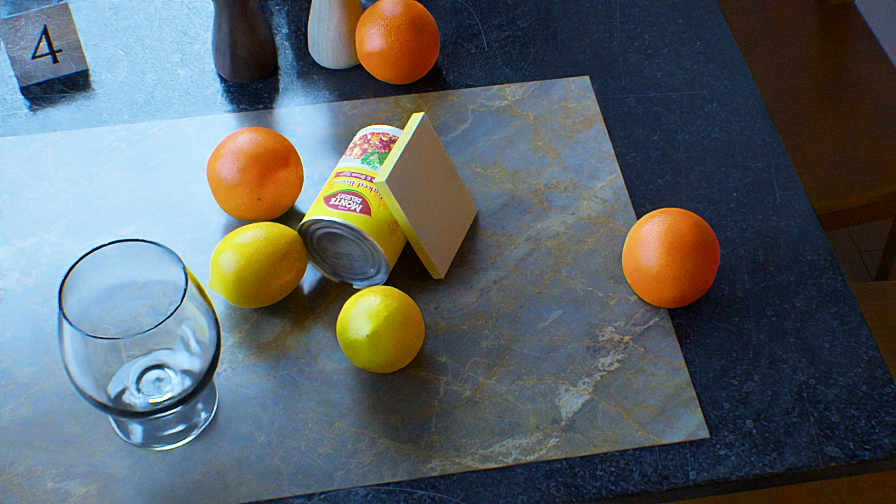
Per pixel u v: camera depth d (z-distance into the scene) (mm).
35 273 911
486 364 861
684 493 807
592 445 819
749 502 1118
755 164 988
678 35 1090
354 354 811
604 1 1120
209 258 921
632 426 829
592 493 797
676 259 839
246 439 820
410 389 847
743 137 1008
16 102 1030
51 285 904
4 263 917
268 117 1019
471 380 852
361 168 881
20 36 1026
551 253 926
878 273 1594
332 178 889
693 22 1102
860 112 1449
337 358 863
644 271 849
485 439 821
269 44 1036
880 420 834
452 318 886
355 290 902
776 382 853
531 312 890
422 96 1036
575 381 852
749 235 940
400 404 839
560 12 1110
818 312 892
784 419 834
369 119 1018
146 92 1039
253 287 851
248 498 792
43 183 970
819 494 1124
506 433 824
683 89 1045
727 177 979
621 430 826
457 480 802
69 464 808
